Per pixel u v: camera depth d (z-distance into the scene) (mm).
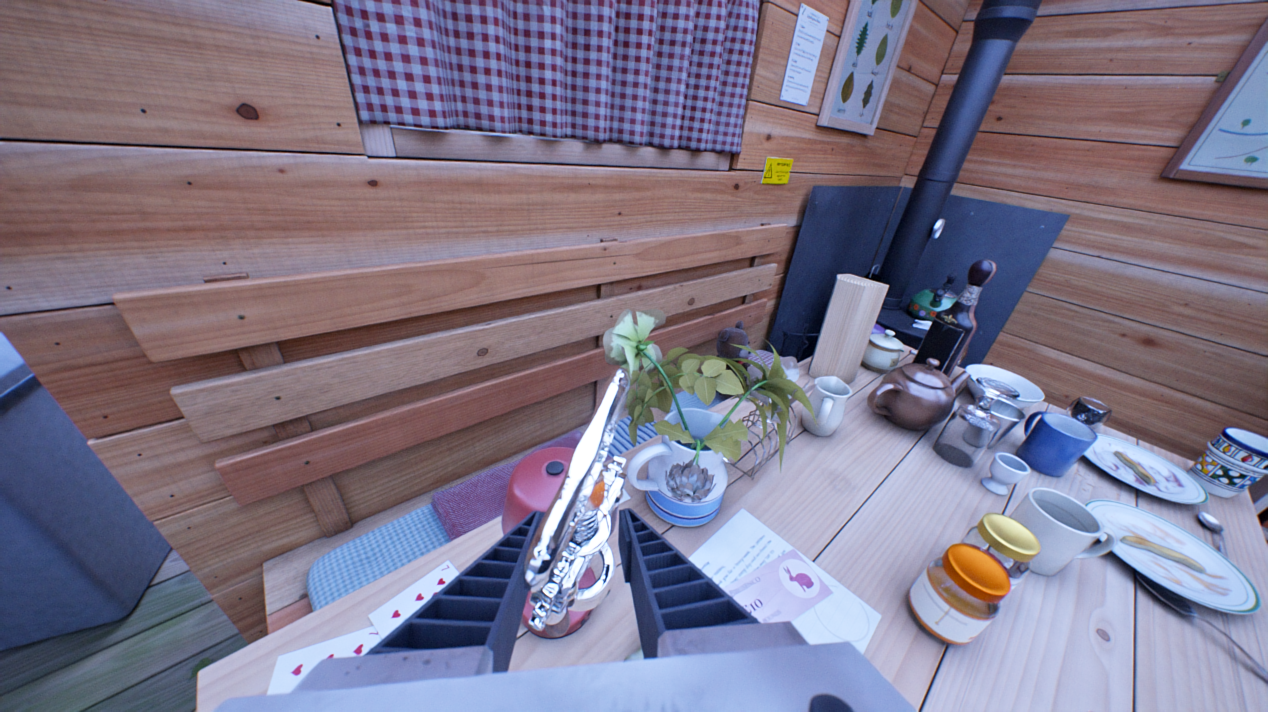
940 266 1912
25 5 389
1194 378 1460
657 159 993
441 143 684
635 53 817
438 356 777
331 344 684
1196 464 792
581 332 991
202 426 588
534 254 816
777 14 1006
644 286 1121
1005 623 508
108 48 428
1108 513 676
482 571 118
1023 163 1639
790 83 1142
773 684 61
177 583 1120
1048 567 564
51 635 972
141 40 439
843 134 1450
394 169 635
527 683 59
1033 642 491
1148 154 1405
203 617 1058
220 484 668
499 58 650
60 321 486
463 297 759
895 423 847
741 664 65
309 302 607
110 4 418
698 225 1155
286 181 561
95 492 985
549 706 56
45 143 430
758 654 67
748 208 1274
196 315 533
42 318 476
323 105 552
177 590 1105
